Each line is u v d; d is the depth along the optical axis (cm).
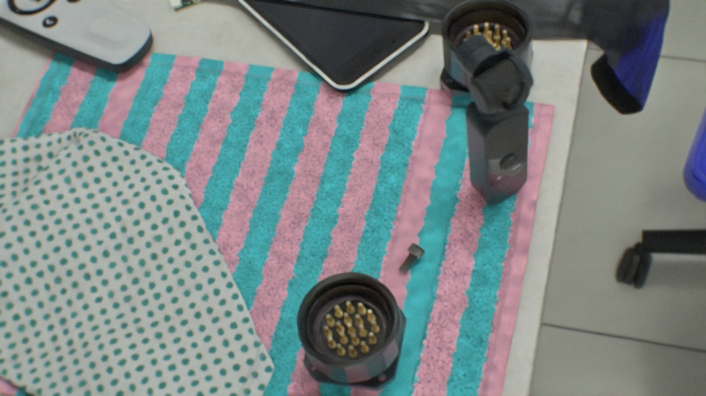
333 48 72.9
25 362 64.8
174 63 74.9
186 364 62.9
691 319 141.2
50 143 72.0
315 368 63.1
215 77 73.9
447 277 64.8
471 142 61.4
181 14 77.5
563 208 151.1
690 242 135.7
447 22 68.3
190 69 74.5
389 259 65.8
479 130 59.1
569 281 145.8
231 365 62.8
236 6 77.2
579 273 146.2
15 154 72.0
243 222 68.3
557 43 72.4
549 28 72.3
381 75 72.9
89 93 74.6
